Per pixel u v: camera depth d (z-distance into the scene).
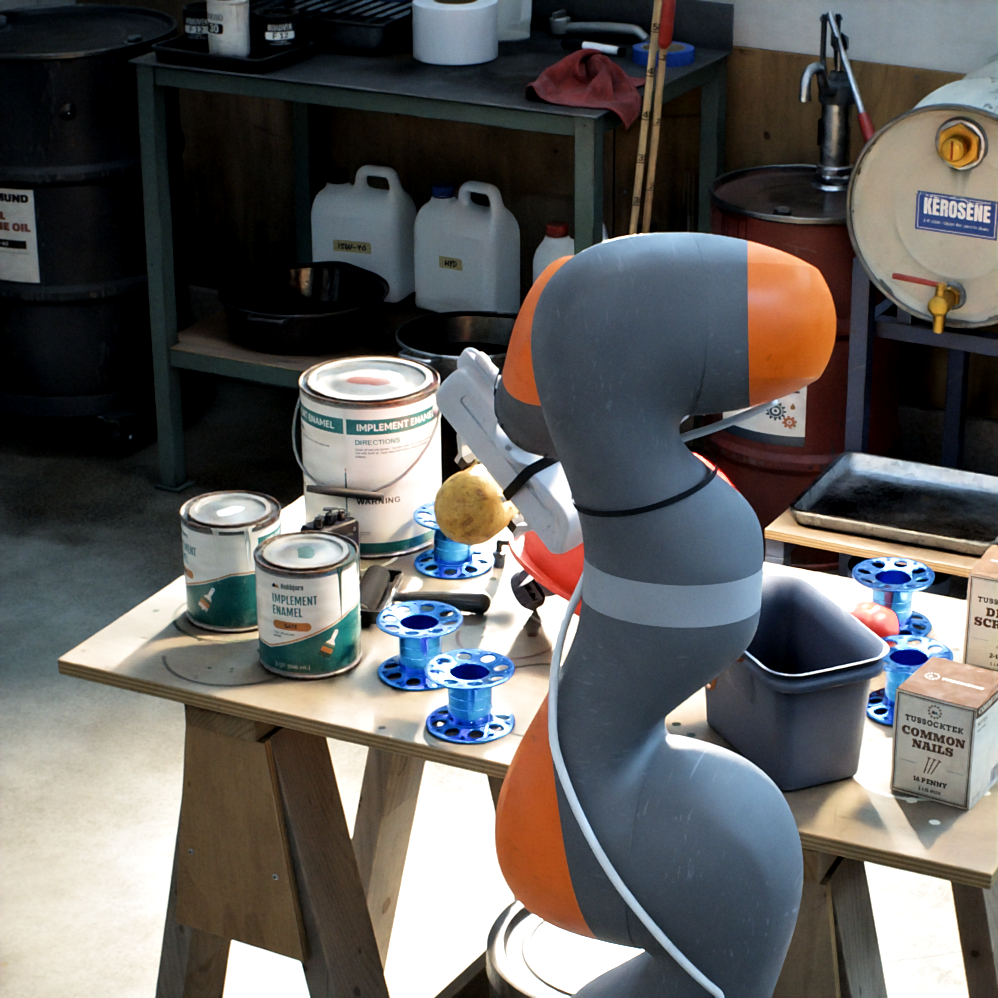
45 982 3.479
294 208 5.414
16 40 5.041
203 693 2.654
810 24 4.780
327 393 2.911
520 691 2.669
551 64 4.695
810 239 4.491
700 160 4.892
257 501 2.805
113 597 4.611
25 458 5.213
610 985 2.111
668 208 5.042
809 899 2.454
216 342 4.965
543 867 2.012
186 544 2.764
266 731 2.690
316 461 2.940
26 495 5.036
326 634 2.668
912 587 2.796
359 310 4.891
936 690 2.441
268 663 2.695
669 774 1.996
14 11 5.233
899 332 4.281
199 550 2.750
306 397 2.922
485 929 3.628
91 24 5.172
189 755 2.736
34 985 3.471
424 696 2.655
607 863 1.973
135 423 5.245
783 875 2.006
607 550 1.931
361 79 4.576
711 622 1.935
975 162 4.005
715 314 1.861
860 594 2.899
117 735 4.134
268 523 2.754
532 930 2.943
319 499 2.958
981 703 2.420
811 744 2.464
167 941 2.880
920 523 4.110
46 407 5.142
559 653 1.992
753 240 4.527
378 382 2.951
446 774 4.036
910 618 2.811
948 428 4.850
